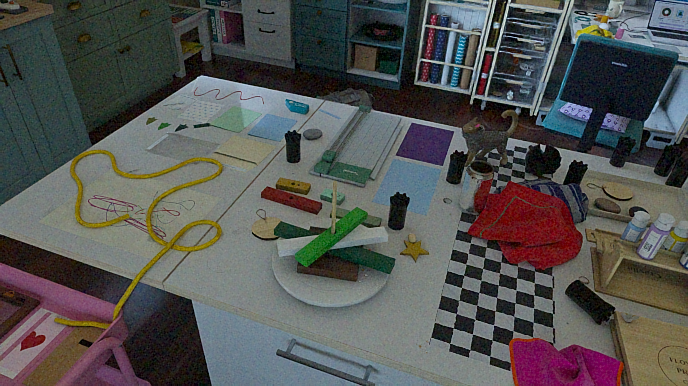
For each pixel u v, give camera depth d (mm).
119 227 1056
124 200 1133
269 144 1368
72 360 933
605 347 858
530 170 1291
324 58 3726
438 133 1465
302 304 906
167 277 950
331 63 3723
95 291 1983
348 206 1154
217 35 4071
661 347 819
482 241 1072
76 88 2756
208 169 1254
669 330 849
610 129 2355
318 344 915
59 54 2343
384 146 1366
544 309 921
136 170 1236
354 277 910
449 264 1009
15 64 2095
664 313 928
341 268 916
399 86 3711
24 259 2109
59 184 1173
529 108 3575
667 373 778
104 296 1964
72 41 2653
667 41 2594
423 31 3322
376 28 3763
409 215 1137
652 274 1004
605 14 2780
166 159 1283
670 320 914
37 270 2061
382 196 1192
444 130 1482
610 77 2117
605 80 2136
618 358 829
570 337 872
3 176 2224
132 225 1063
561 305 933
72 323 997
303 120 1494
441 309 910
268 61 4029
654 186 1262
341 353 905
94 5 2736
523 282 977
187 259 987
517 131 3274
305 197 1175
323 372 967
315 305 905
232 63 4013
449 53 3382
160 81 3434
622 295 953
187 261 983
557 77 3633
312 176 1249
